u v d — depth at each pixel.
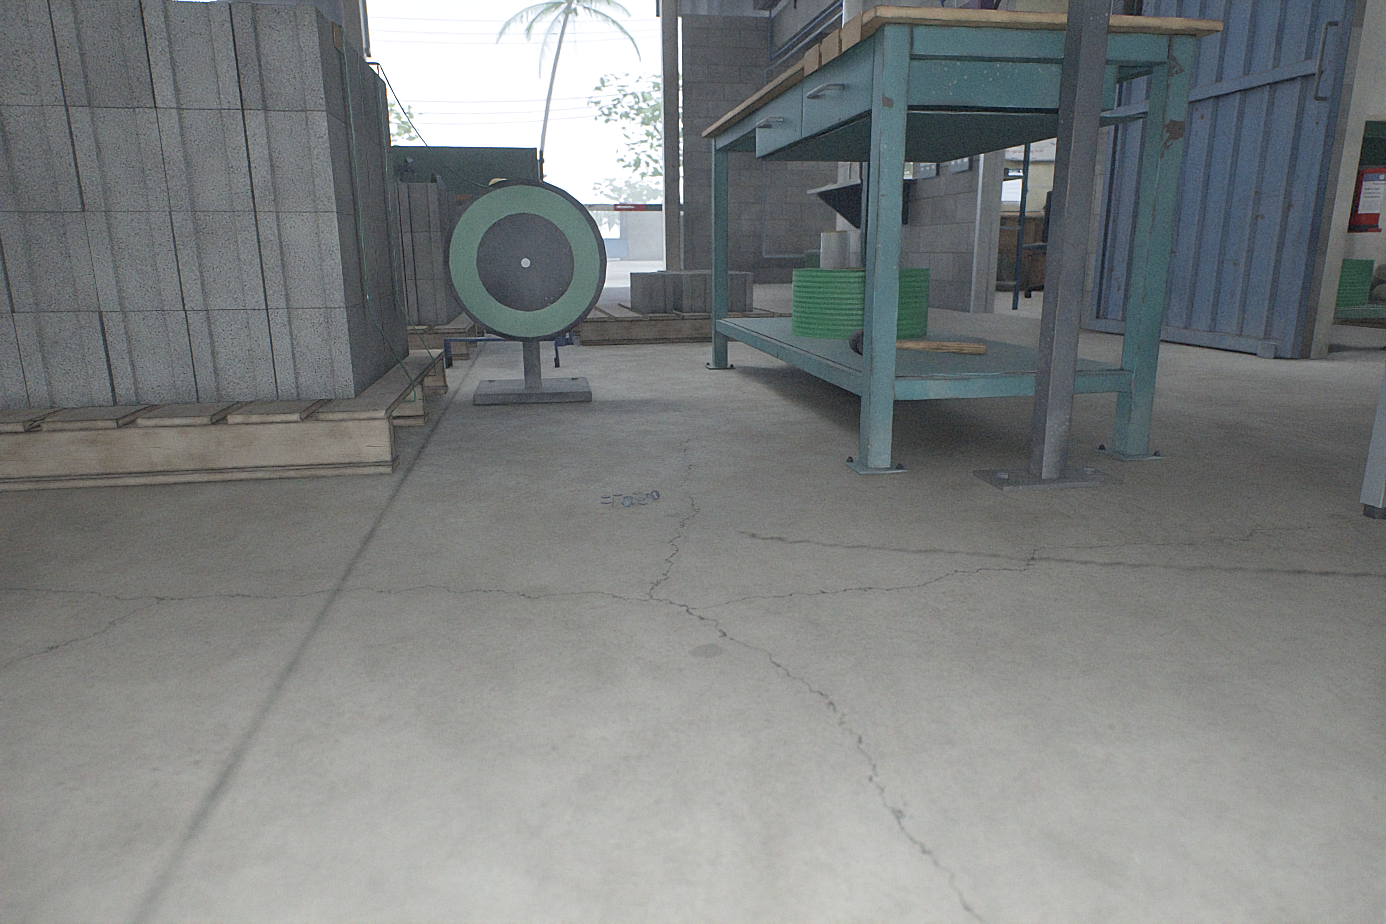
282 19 1.667
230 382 1.805
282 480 1.700
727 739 0.791
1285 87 3.367
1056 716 0.826
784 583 1.159
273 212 1.736
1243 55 3.538
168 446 1.681
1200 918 0.576
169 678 0.911
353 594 1.131
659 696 0.868
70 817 0.687
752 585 1.153
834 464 1.798
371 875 0.621
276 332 1.788
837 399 2.575
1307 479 1.660
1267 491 1.580
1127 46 1.635
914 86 1.654
